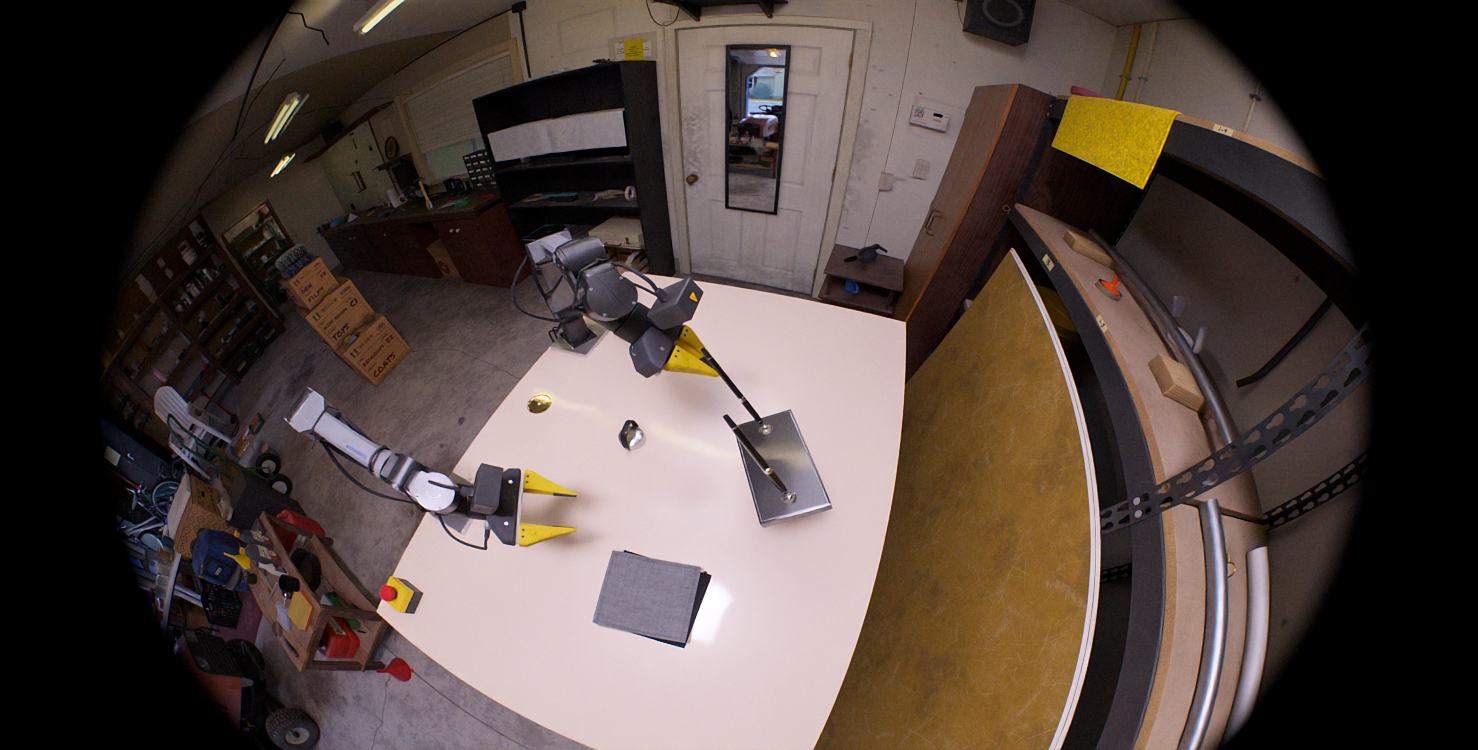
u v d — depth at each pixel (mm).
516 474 486
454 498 372
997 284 943
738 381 901
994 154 841
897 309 1910
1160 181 520
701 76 1362
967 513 713
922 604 676
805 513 476
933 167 1473
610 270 382
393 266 2984
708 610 560
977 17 551
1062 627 293
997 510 609
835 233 2049
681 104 1550
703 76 1360
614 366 929
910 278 1782
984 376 890
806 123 1498
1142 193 601
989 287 998
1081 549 348
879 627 785
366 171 2327
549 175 2175
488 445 763
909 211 1762
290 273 1112
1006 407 731
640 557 618
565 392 871
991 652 387
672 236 2481
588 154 1864
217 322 1444
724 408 848
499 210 2177
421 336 2338
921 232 1772
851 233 2033
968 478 780
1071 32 439
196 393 1243
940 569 696
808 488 495
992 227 1085
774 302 1108
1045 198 881
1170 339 451
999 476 656
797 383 900
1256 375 263
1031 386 653
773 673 479
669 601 565
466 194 2264
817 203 1930
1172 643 124
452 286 2802
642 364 461
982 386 884
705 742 380
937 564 720
